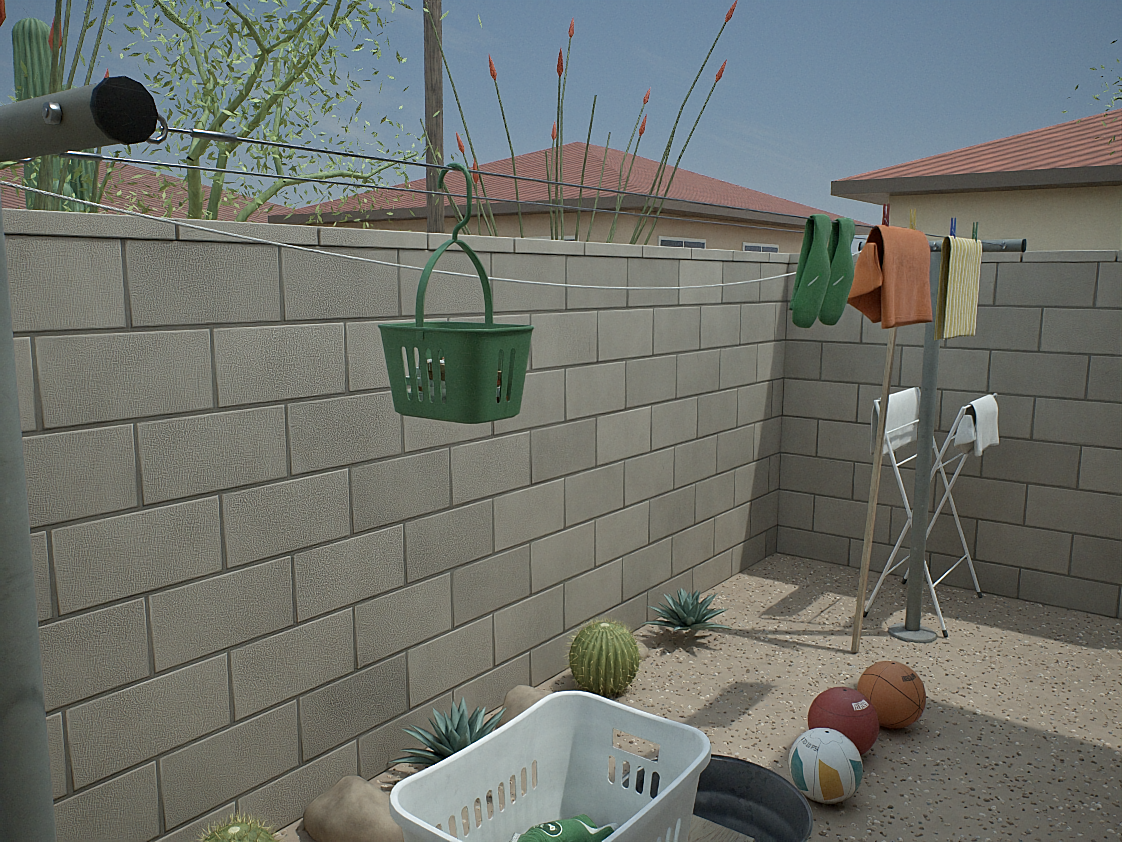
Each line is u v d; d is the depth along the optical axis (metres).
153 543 2.133
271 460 2.371
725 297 4.306
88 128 0.724
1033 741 3.021
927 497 3.808
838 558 4.870
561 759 1.803
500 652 3.210
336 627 2.601
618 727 1.762
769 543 5.002
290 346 2.383
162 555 2.154
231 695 2.346
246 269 2.258
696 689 3.386
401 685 2.833
